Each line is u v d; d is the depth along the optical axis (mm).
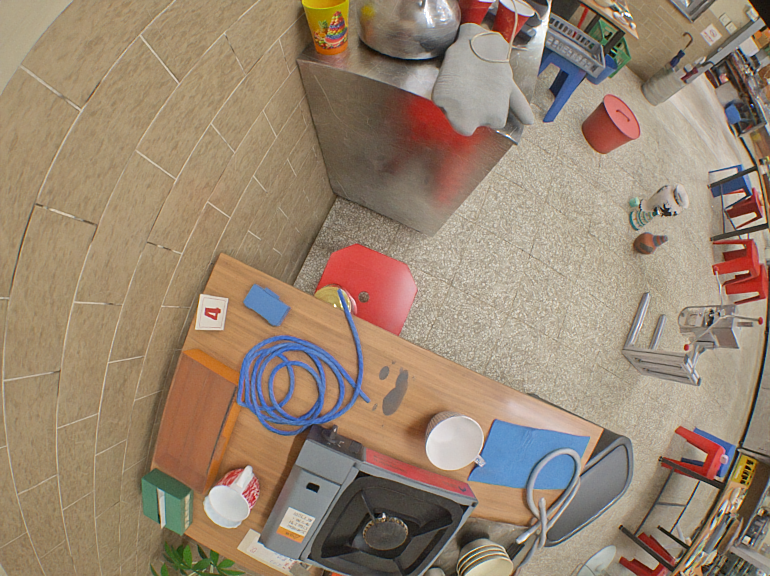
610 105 1031
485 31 403
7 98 69
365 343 544
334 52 447
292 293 548
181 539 931
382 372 542
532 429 533
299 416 540
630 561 1084
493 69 401
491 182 1302
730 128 1373
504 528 505
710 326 700
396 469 474
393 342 544
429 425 483
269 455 538
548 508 527
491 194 1300
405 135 600
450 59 403
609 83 1330
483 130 466
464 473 533
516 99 406
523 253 1289
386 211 1142
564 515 613
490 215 1297
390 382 541
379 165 796
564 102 1133
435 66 451
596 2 585
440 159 632
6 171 108
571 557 1217
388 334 544
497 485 531
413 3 324
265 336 546
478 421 537
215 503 456
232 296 549
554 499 527
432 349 1277
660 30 736
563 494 520
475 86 398
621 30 626
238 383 494
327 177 1047
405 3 326
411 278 828
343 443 492
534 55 453
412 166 723
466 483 511
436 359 542
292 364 528
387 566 455
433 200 861
